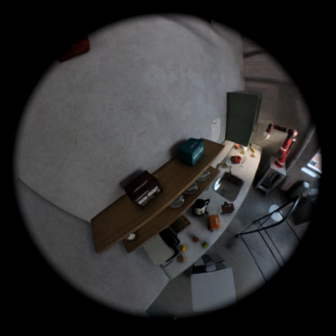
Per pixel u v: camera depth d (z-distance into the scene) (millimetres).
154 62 272
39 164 171
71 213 330
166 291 744
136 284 274
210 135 846
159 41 209
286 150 813
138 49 201
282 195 1184
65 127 208
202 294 344
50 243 120
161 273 536
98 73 188
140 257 568
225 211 815
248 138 846
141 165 516
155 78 322
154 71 299
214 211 945
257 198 1470
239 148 1547
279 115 789
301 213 571
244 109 688
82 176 325
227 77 611
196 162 555
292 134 575
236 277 631
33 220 105
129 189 399
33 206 132
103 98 253
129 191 391
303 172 689
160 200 436
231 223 1374
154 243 633
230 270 445
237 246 1025
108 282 184
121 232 348
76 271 125
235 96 673
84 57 120
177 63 324
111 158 390
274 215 1022
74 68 124
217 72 506
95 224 396
